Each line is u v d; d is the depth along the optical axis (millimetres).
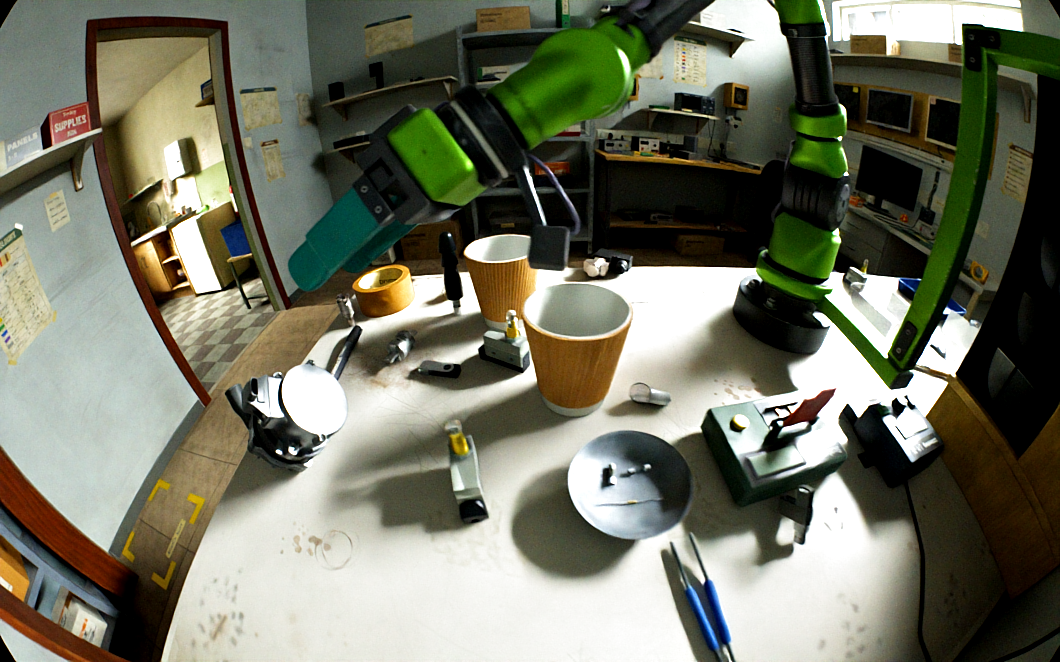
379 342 468
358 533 237
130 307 832
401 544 233
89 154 439
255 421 243
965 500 144
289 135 1946
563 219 2909
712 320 480
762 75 2021
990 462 120
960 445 175
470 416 351
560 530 245
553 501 268
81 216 484
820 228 339
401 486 280
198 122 1991
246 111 1429
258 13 1162
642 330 466
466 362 425
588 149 2548
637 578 206
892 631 95
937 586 98
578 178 2695
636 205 2823
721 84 2133
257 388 204
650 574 207
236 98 1303
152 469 854
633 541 232
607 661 156
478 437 328
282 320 2017
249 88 1386
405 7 1779
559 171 2548
